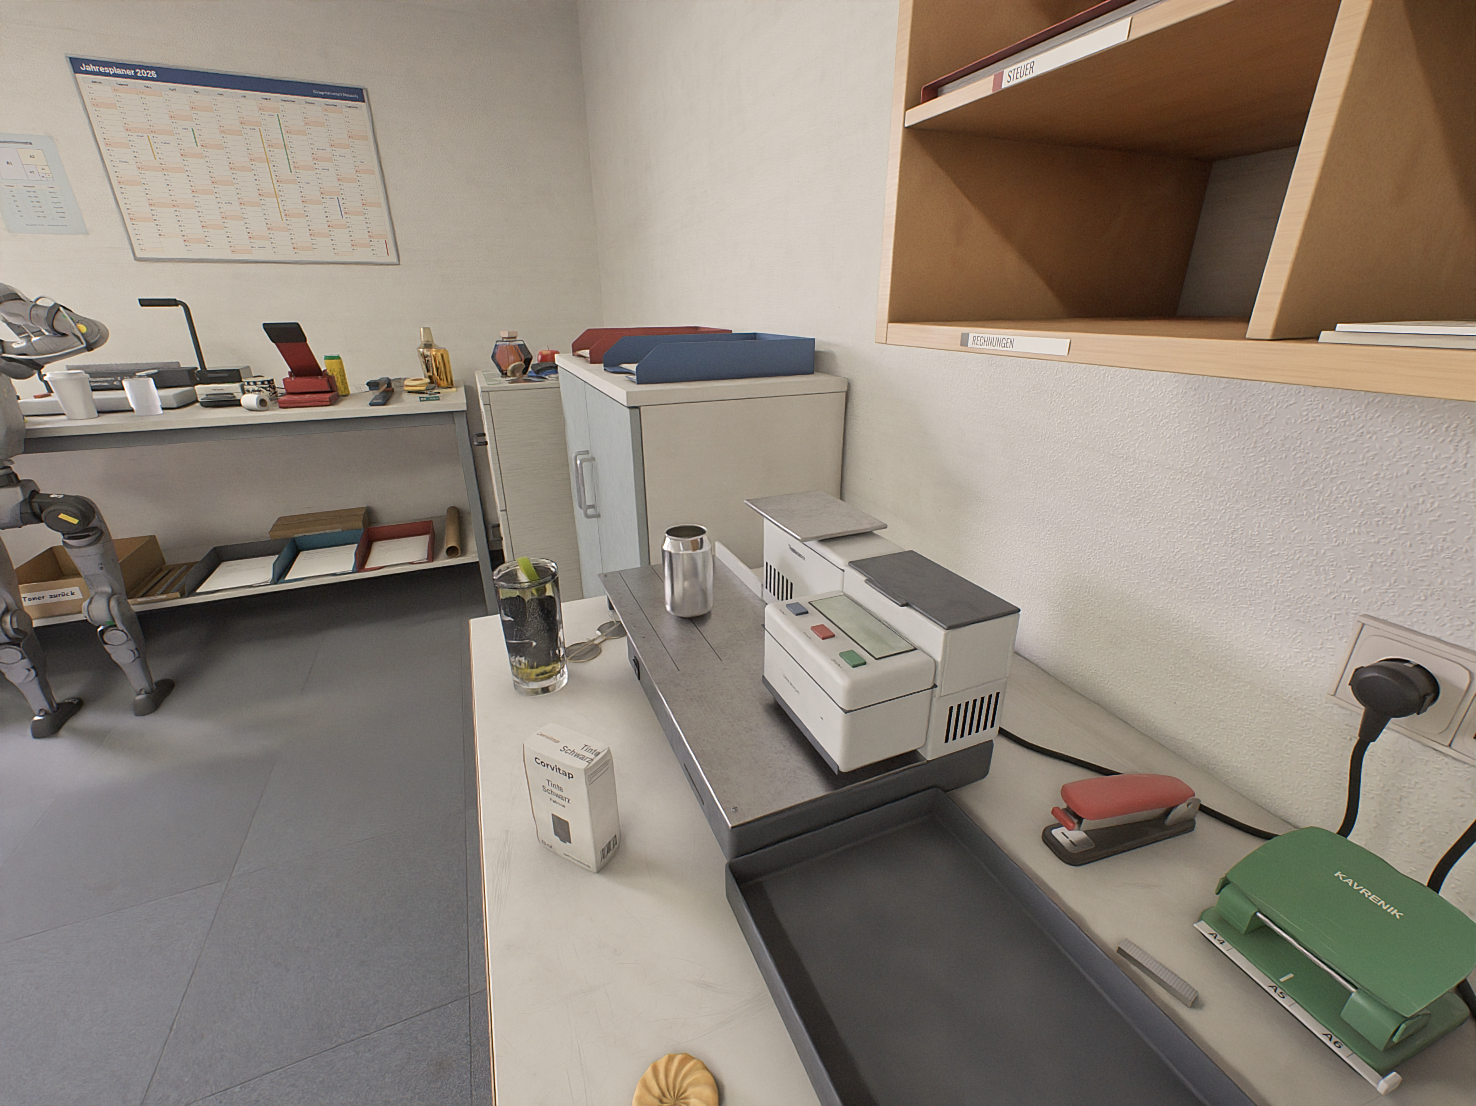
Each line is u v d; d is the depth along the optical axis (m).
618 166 2.348
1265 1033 0.415
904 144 0.441
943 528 0.973
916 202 0.459
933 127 0.436
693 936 0.479
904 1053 0.401
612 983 0.446
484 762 0.660
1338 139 0.237
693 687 0.677
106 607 1.891
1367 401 0.493
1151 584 0.677
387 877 1.439
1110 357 0.322
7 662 1.840
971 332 0.406
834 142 1.083
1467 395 0.210
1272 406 0.551
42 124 2.096
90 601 1.893
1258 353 0.262
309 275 2.501
